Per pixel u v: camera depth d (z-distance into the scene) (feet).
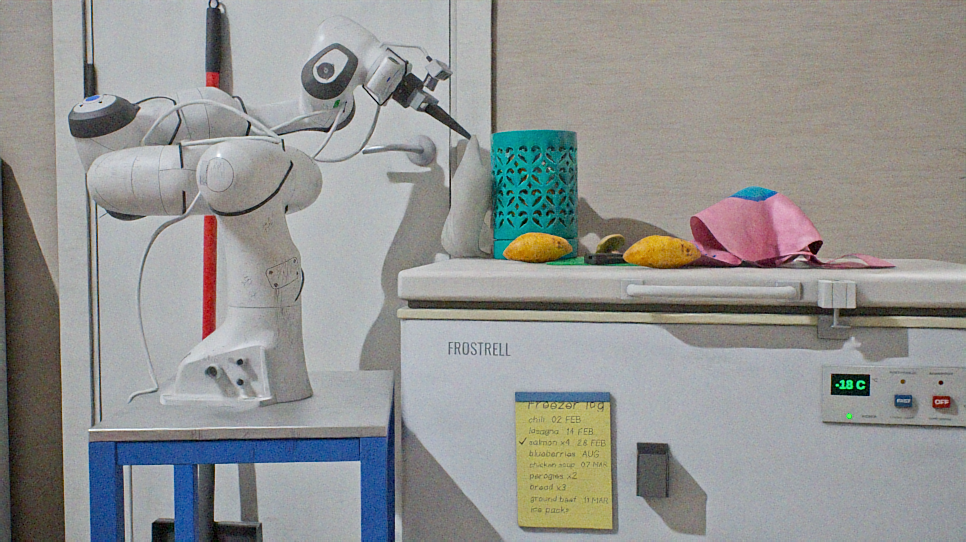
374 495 4.048
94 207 6.905
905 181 6.006
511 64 6.368
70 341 6.954
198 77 6.729
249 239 4.459
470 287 4.401
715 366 4.254
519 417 4.393
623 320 4.304
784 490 4.234
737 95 6.143
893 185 6.019
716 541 4.295
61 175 6.894
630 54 6.238
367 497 4.046
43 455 7.086
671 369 4.286
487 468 4.448
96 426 4.006
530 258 5.096
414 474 4.507
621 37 6.242
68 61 6.837
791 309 4.222
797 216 4.884
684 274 4.255
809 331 4.180
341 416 4.209
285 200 4.547
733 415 4.253
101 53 6.838
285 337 4.574
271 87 6.647
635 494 4.343
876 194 6.038
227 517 6.874
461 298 4.418
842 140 6.054
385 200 6.558
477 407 4.440
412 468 4.507
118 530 3.998
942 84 5.940
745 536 4.273
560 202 5.455
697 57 6.171
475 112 6.381
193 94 5.355
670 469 4.311
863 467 4.174
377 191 6.564
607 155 6.297
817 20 6.039
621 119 6.270
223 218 4.420
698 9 6.153
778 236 4.947
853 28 6.007
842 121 6.048
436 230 6.511
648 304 4.323
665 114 6.223
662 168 6.244
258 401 4.418
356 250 6.611
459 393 4.450
